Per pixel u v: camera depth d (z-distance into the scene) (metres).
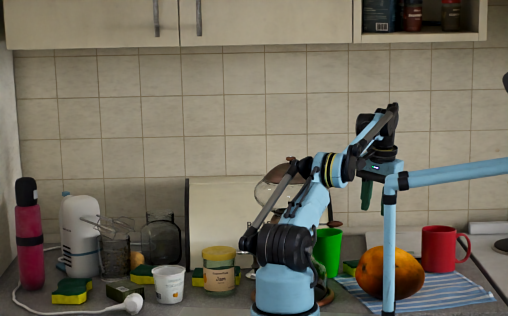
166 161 2.582
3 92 2.411
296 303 1.673
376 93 2.552
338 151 2.585
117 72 2.525
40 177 2.585
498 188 2.617
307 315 1.681
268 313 1.688
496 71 2.545
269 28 2.178
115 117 2.552
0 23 2.397
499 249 2.454
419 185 1.582
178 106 2.549
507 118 2.574
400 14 2.281
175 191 2.601
